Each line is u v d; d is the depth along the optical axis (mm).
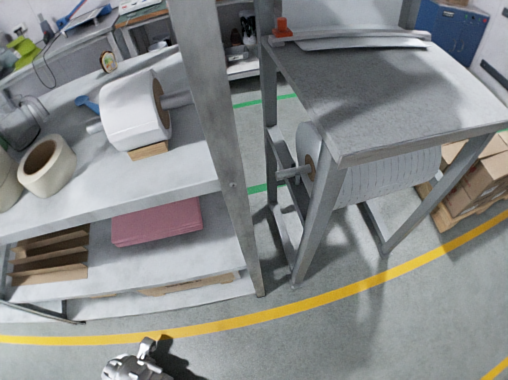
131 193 344
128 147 344
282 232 1193
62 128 458
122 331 1045
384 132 368
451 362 799
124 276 681
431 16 1533
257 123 1716
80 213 334
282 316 1054
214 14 168
